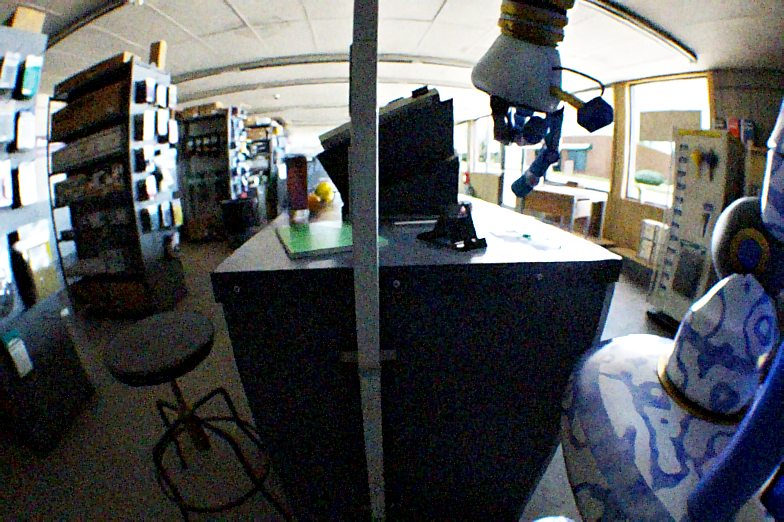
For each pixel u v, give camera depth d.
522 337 0.536
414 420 0.568
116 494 0.709
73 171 1.846
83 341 1.680
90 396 1.185
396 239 0.603
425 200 0.846
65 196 1.686
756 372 0.154
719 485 0.094
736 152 1.307
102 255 1.915
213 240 4.800
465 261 0.477
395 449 0.592
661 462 0.167
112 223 1.863
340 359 0.500
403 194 0.833
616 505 0.160
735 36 0.927
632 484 0.162
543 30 0.176
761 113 1.252
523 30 0.182
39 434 0.672
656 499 0.138
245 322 0.462
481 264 0.473
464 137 10.065
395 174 0.790
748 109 1.403
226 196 4.737
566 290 0.517
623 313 2.366
